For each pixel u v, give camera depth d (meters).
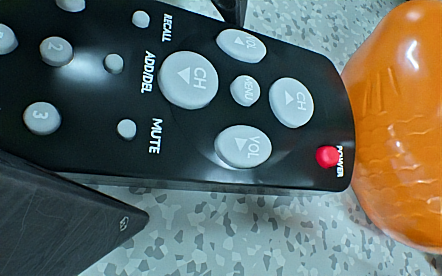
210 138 0.069
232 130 0.069
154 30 0.072
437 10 0.097
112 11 0.068
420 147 0.087
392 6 0.178
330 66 0.100
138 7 0.073
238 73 0.077
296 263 0.094
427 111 0.089
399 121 0.091
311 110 0.082
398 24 0.099
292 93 0.081
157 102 0.065
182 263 0.079
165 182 0.067
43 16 0.060
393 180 0.091
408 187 0.088
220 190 0.081
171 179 0.064
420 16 0.097
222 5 0.086
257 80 0.079
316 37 0.136
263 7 0.127
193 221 0.084
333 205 0.108
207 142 0.068
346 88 0.108
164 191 0.083
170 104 0.067
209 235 0.085
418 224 0.089
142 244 0.076
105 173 0.058
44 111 0.053
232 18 0.088
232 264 0.085
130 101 0.063
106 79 0.062
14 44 0.056
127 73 0.064
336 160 0.082
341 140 0.089
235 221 0.090
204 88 0.069
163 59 0.069
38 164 0.053
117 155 0.059
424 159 0.086
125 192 0.079
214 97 0.072
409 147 0.088
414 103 0.090
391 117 0.092
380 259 0.110
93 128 0.058
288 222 0.098
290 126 0.081
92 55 0.062
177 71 0.067
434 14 0.096
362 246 0.108
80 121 0.058
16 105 0.053
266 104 0.078
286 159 0.078
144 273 0.074
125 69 0.064
